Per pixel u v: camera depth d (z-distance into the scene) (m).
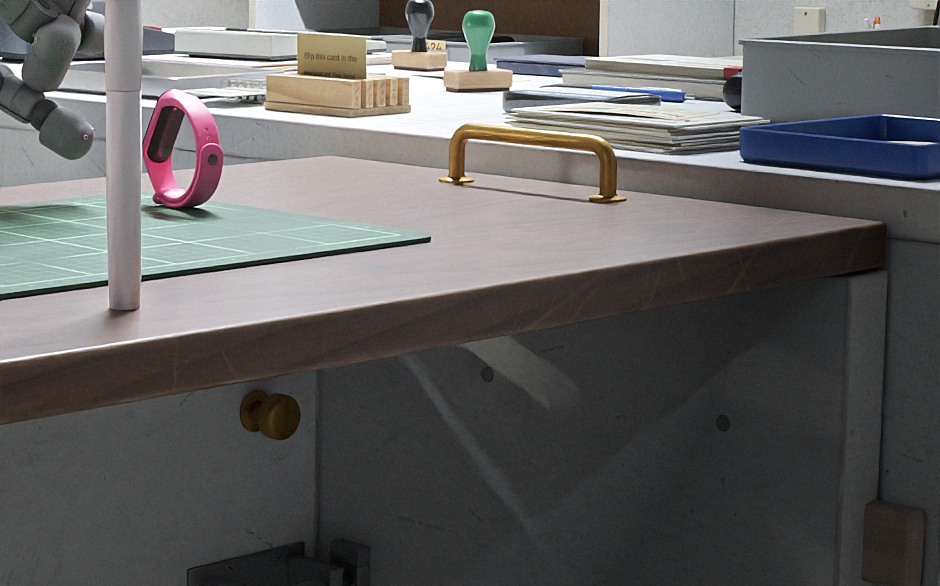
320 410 1.539
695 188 1.328
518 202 1.308
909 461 1.227
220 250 1.111
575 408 1.361
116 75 0.949
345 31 4.373
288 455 1.523
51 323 0.932
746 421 1.262
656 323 1.308
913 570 1.214
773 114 1.533
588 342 1.349
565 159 1.405
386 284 1.025
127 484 1.437
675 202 1.305
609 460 1.343
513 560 1.409
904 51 1.451
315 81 1.650
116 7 0.943
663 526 1.314
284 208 1.286
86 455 1.414
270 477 1.515
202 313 0.954
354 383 1.511
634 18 3.639
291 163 1.513
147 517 1.450
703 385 1.284
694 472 1.293
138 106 0.953
